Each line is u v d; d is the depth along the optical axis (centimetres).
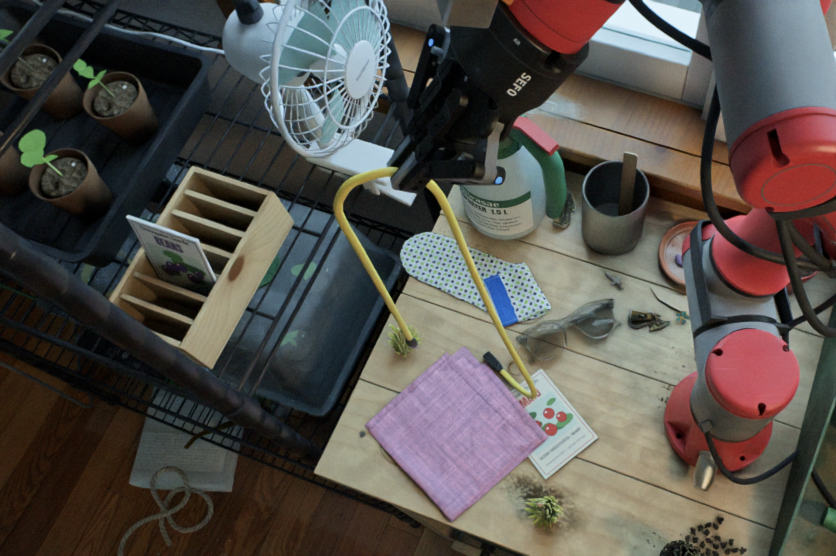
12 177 81.9
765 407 69.6
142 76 89.6
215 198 82.7
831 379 82.5
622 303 96.0
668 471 87.9
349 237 58.6
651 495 87.0
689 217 100.4
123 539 163.3
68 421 174.7
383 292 68.5
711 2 40.1
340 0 67.6
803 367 92.4
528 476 88.0
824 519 81.0
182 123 83.4
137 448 172.1
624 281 97.1
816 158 34.6
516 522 86.1
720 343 71.9
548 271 97.9
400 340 90.1
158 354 59.5
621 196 95.2
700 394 76.0
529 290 95.7
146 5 108.6
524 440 88.8
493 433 89.4
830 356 86.8
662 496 86.9
